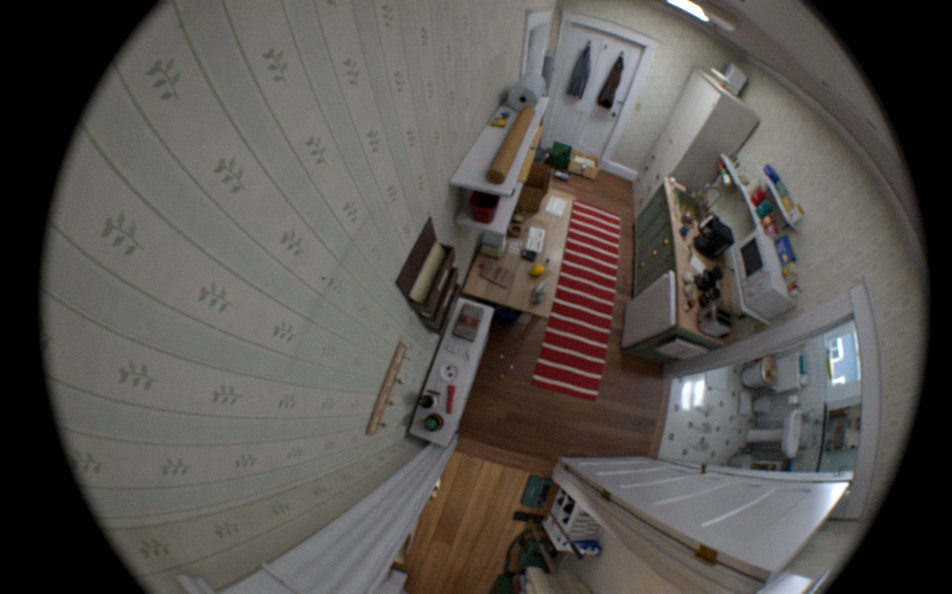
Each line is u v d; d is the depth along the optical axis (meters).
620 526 0.772
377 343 0.740
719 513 0.485
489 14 0.526
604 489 1.080
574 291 2.545
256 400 0.298
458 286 1.285
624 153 2.927
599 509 1.004
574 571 1.230
